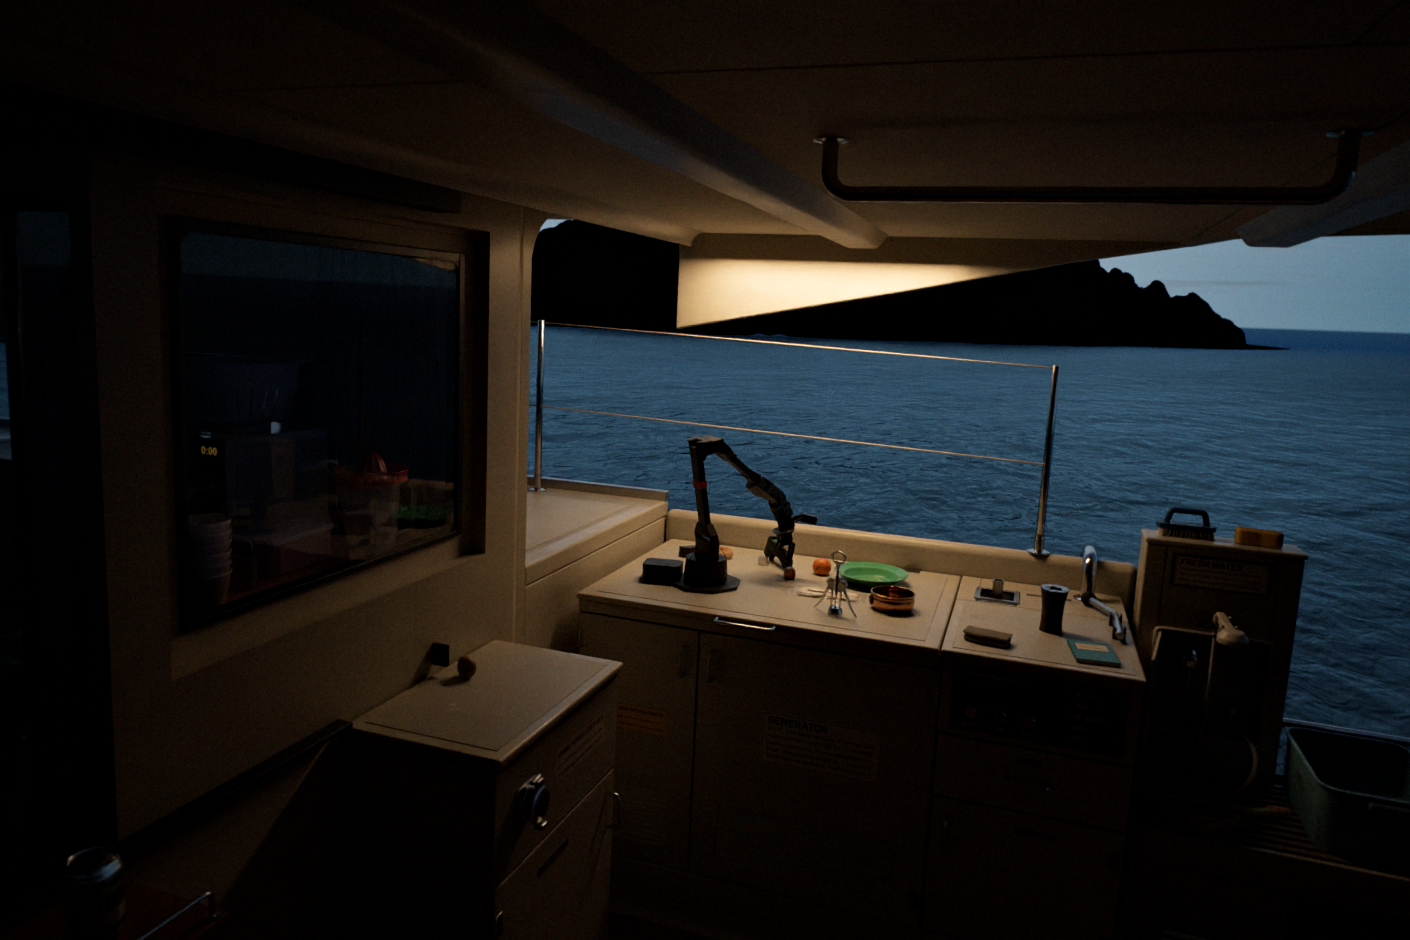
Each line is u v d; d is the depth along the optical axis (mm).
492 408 2271
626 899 2797
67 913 1176
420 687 2049
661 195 2286
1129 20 850
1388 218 2076
